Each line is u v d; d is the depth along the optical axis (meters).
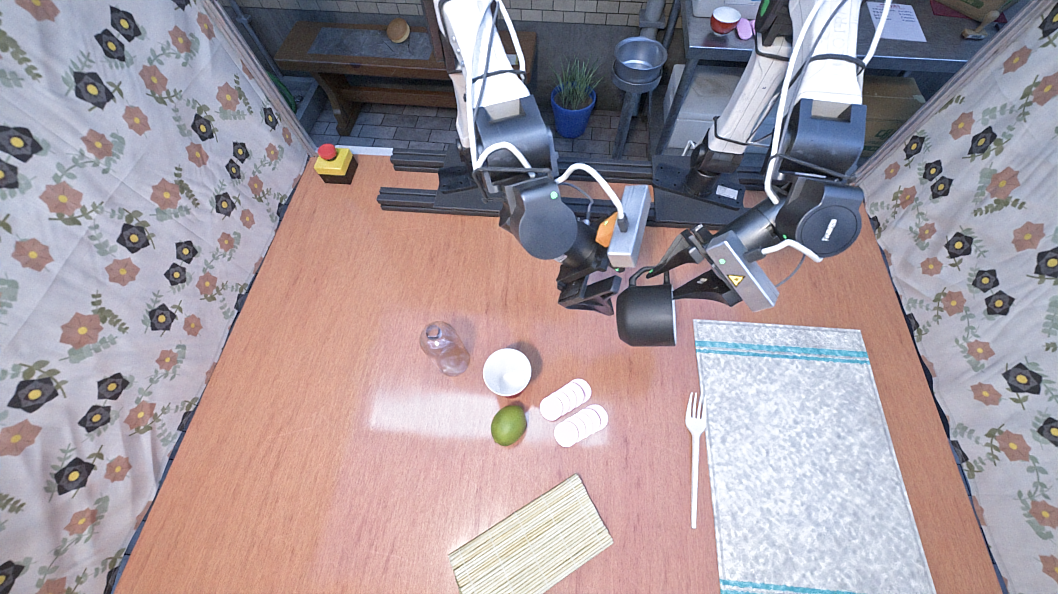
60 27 0.493
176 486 0.663
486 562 0.602
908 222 0.786
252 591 0.597
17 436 0.483
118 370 0.587
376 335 0.777
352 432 0.697
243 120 0.785
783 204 0.435
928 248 0.741
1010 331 0.603
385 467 0.671
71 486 0.540
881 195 0.853
